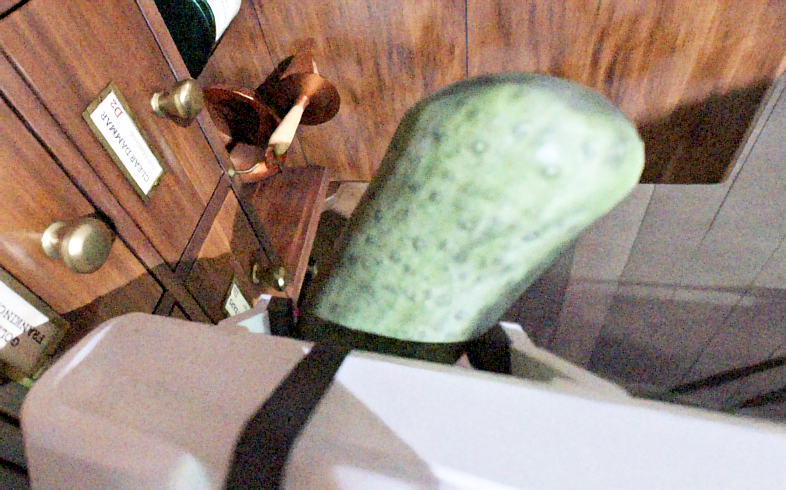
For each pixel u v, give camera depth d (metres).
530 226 0.094
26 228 0.159
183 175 0.249
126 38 0.209
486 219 0.097
